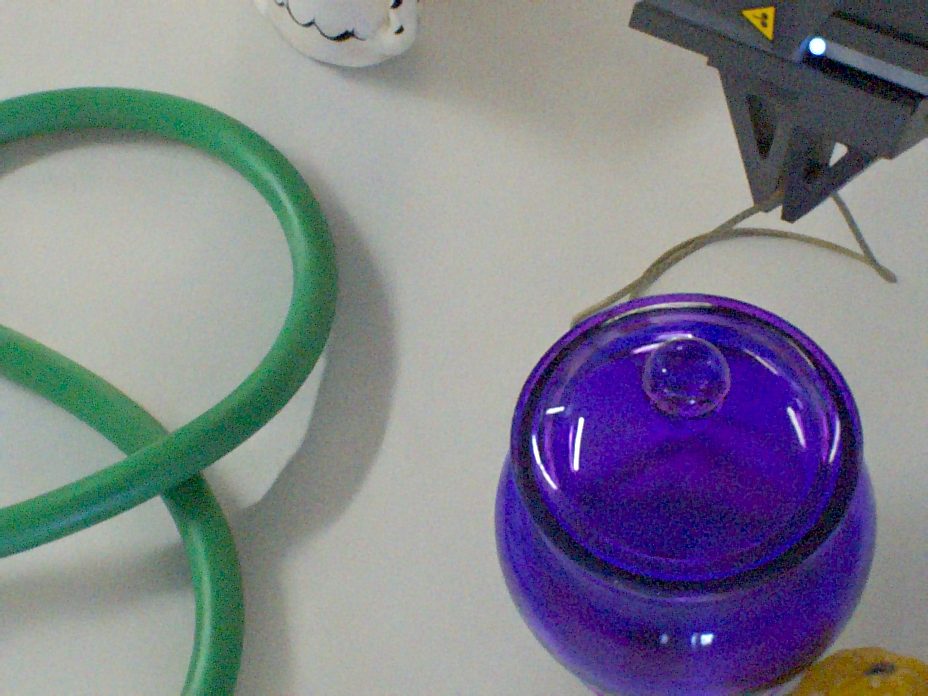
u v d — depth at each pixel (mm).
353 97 908
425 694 759
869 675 683
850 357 821
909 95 627
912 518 782
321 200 880
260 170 870
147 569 794
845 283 839
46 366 824
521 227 865
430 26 926
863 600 766
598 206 868
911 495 787
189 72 922
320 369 836
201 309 855
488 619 773
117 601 788
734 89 662
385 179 883
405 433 817
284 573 789
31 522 773
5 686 773
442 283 853
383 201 877
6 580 796
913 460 795
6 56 935
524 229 864
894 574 770
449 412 821
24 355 827
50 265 872
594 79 903
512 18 925
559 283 849
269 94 912
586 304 843
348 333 844
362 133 897
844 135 624
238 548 796
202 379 837
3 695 771
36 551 801
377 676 764
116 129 908
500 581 781
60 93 898
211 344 846
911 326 826
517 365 830
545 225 865
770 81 630
